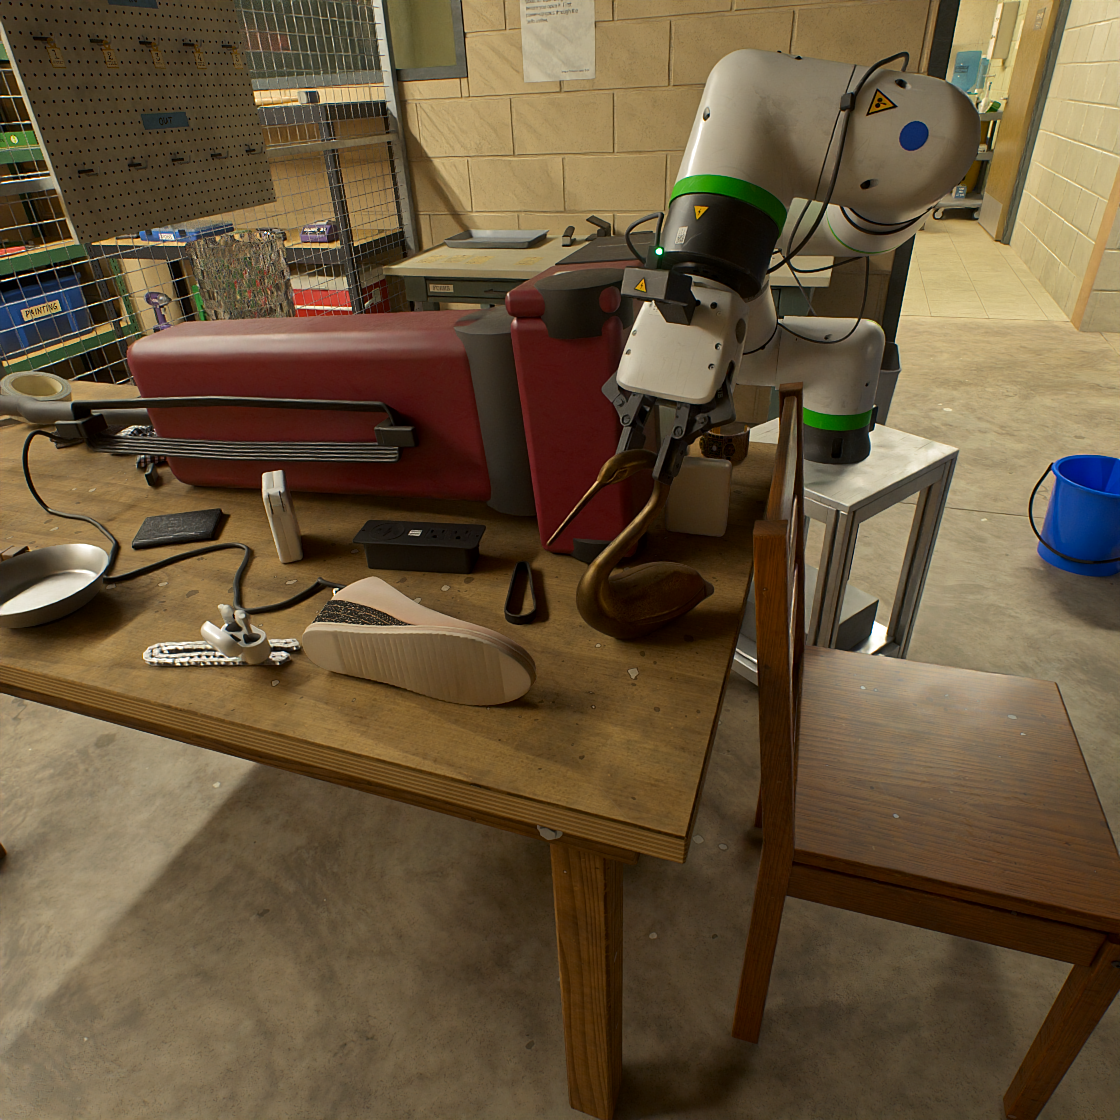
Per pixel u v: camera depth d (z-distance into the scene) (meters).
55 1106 1.114
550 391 0.800
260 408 0.981
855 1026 1.156
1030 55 5.848
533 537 0.957
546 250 2.783
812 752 1.044
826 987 1.207
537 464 0.852
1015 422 3.079
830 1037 1.144
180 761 1.693
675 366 0.661
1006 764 1.010
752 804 1.519
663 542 0.931
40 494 1.136
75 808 1.592
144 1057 1.166
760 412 3.166
